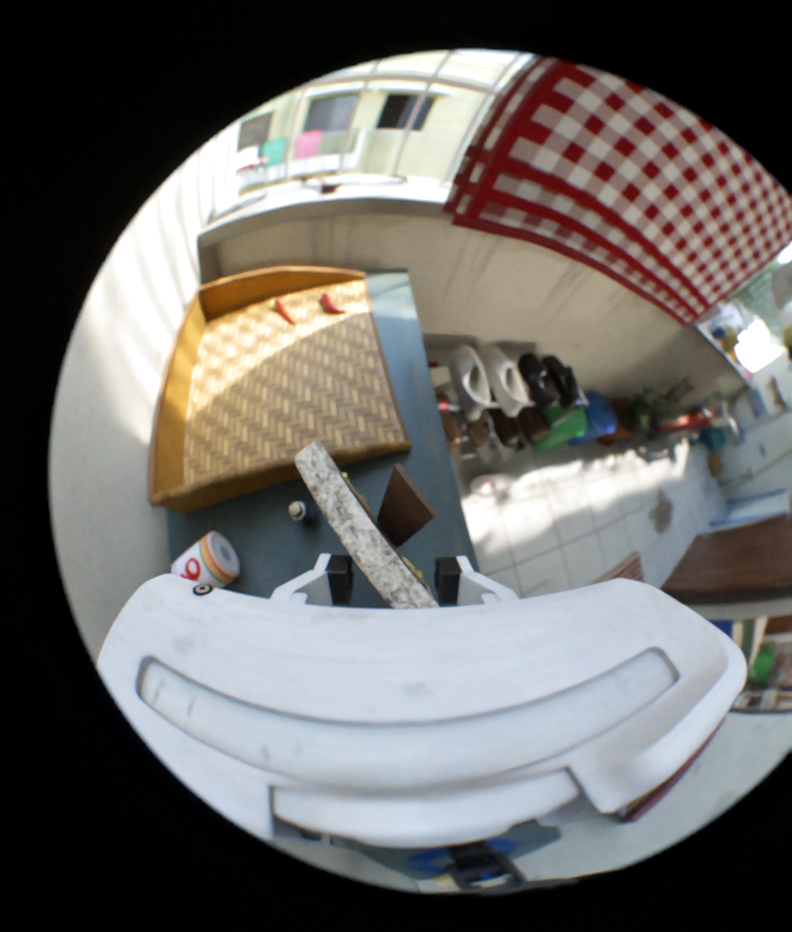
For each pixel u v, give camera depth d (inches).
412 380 12.95
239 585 7.39
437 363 28.13
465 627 2.53
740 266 8.88
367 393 11.72
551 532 52.11
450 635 2.39
